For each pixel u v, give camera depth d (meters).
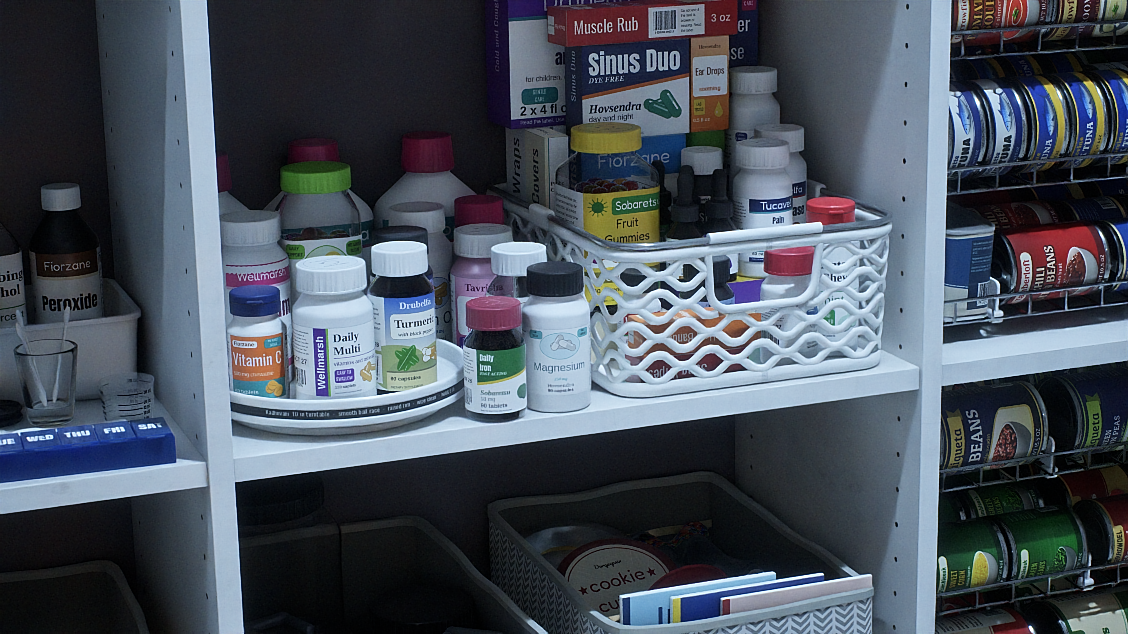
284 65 1.910
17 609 1.916
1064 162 1.882
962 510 2.004
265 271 1.696
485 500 2.080
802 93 1.952
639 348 1.722
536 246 1.747
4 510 1.548
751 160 1.834
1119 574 1.994
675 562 2.057
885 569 1.904
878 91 1.824
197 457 1.607
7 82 1.825
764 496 2.118
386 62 1.944
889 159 1.819
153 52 1.619
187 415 1.649
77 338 1.737
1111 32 1.877
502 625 1.845
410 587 1.907
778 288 1.777
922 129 1.764
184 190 1.565
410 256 1.659
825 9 1.895
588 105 1.871
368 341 1.649
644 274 1.704
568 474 2.107
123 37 1.730
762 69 1.934
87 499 1.569
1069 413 1.953
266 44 1.900
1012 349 1.859
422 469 2.048
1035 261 1.885
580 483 2.114
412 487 2.048
